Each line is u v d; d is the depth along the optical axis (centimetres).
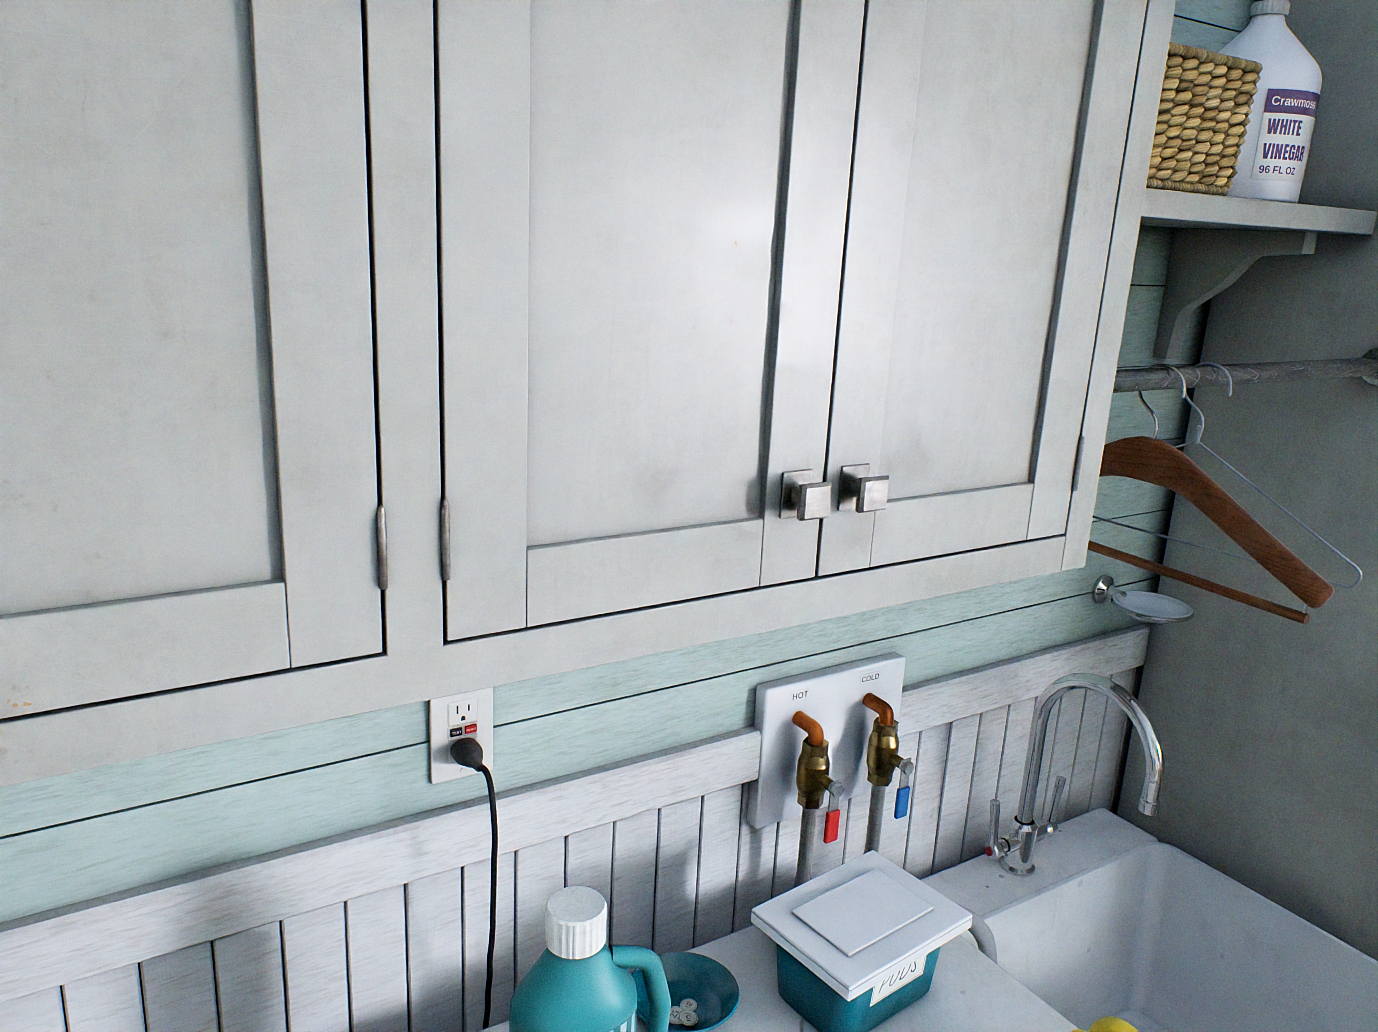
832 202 76.0
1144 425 160.3
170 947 95.9
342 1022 110.3
